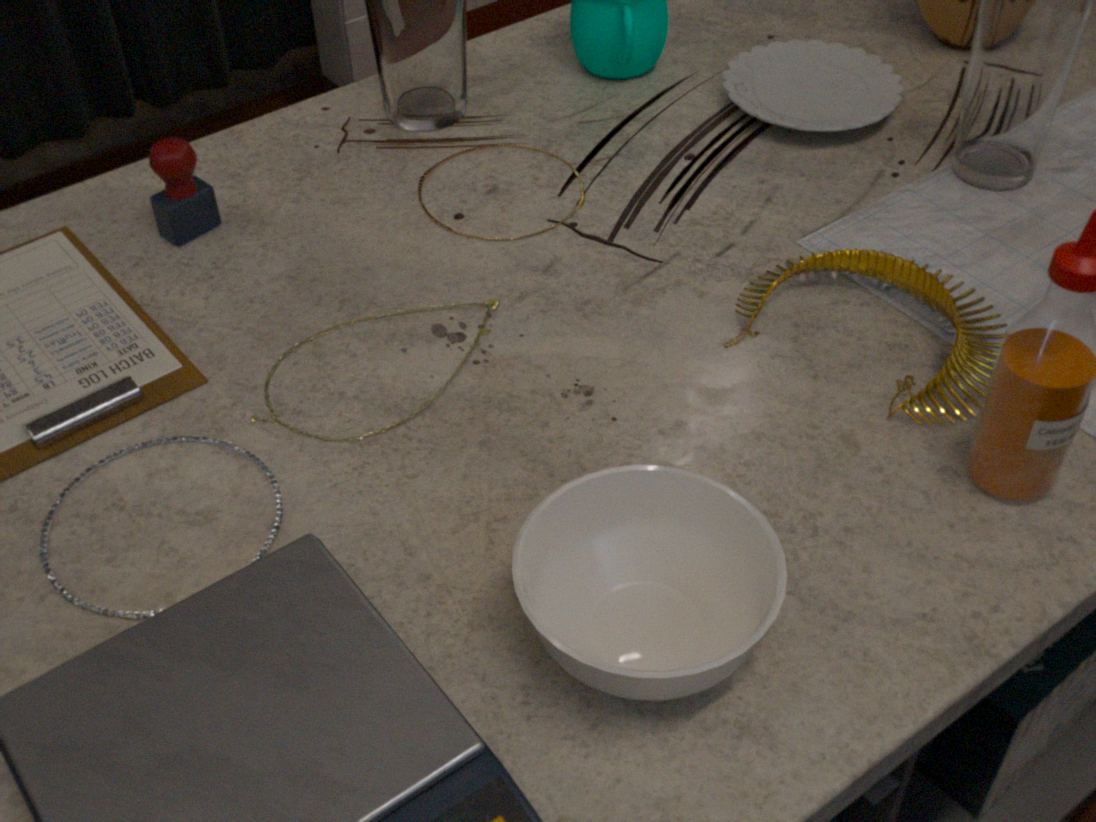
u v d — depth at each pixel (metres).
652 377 0.836
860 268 0.881
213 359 0.858
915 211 0.964
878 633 0.684
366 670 0.630
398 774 0.588
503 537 0.738
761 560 0.664
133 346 0.863
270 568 0.679
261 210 0.985
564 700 0.657
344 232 0.962
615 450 0.788
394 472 0.778
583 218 0.969
